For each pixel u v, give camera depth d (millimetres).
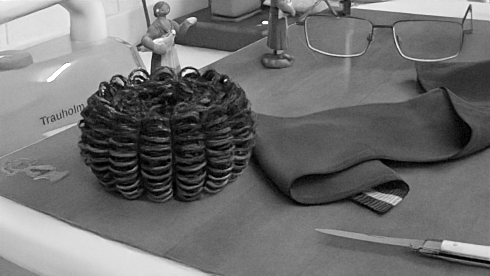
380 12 688
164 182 310
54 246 288
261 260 265
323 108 433
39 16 840
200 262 267
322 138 357
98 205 319
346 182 316
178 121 313
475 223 274
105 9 938
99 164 325
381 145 358
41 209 315
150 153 308
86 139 338
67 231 300
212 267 263
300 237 281
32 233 298
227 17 935
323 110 425
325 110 424
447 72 446
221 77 359
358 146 340
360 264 255
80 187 339
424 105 400
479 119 356
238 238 284
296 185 325
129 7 979
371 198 305
